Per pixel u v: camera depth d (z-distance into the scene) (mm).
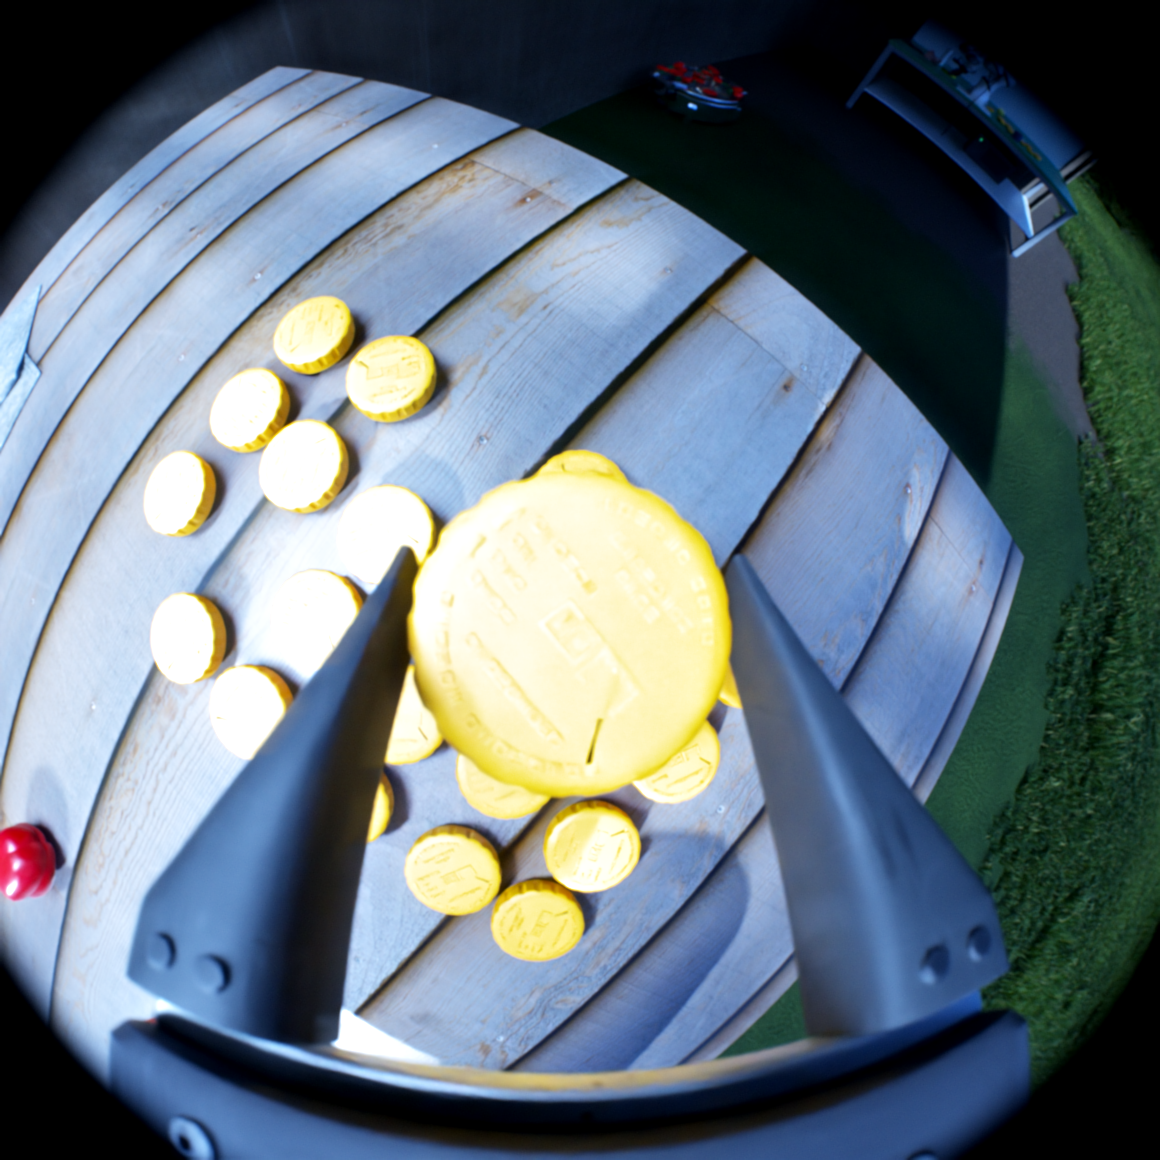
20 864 167
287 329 276
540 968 291
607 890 304
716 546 333
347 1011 264
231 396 266
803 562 343
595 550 88
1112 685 1531
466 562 84
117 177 358
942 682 359
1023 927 1397
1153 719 1723
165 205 284
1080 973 1563
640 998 299
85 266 263
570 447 324
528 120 1255
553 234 338
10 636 235
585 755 87
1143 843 1747
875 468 363
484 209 332
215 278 292
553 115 1319
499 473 316
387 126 328
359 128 323
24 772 225
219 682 253
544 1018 287
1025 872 1397
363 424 305
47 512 253
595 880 278
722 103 1293
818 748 60
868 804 51
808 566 344
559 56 994
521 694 85
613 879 279
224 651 271
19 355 235
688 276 352
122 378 273
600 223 346
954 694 360
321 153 315
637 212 353
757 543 338
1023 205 1725
